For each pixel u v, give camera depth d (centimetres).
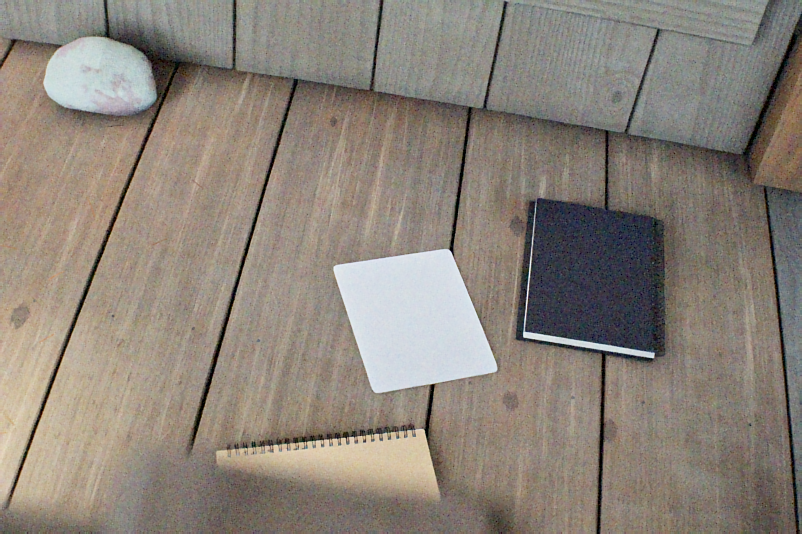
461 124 150.8
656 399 125.5
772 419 125.2
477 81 148.2
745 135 148.9
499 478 117.1
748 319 134.3
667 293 135.6
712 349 130.8
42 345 121.6
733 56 139.7
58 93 141.3
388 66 148.2
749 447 122.5
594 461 119.5
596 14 135.3
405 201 140.8
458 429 120.5
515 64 145.4
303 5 142.4
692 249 140.6
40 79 148.6
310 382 122.4
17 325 123.0
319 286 130.9
